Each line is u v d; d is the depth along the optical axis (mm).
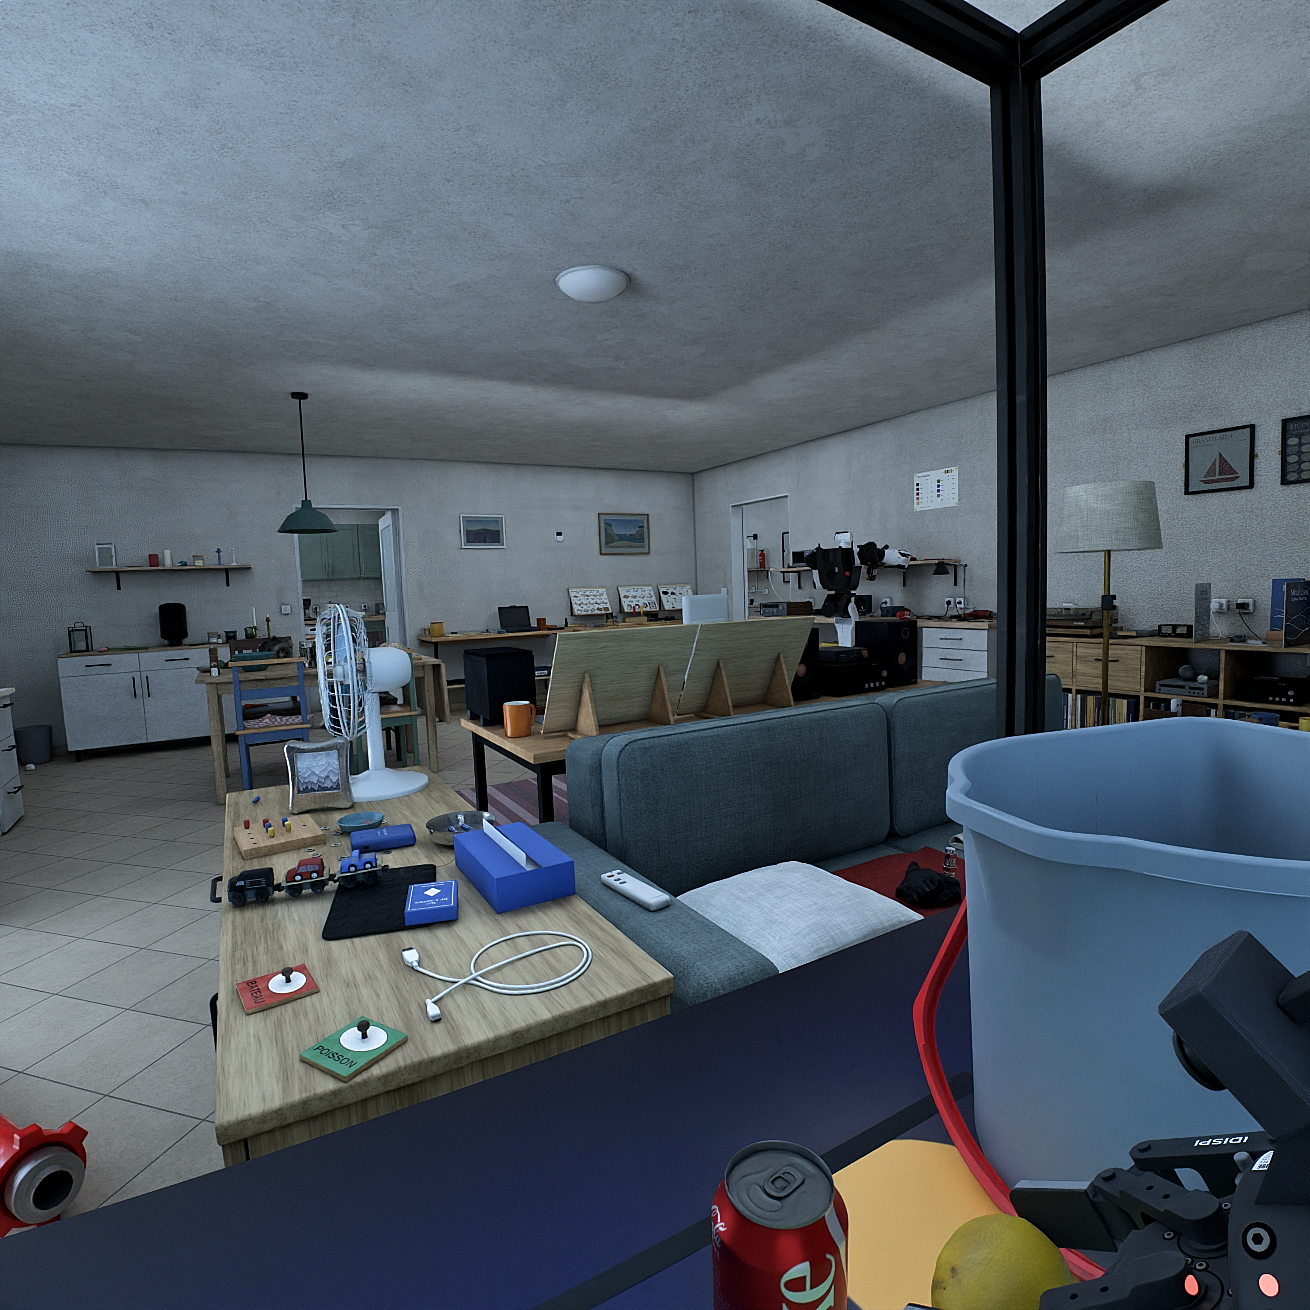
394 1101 661
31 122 1829
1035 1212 272
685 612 2436
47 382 4023
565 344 3905
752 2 1588
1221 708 3650
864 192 2436
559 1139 510
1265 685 3496
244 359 3872
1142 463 4335
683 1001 1056
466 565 7314
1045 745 570
